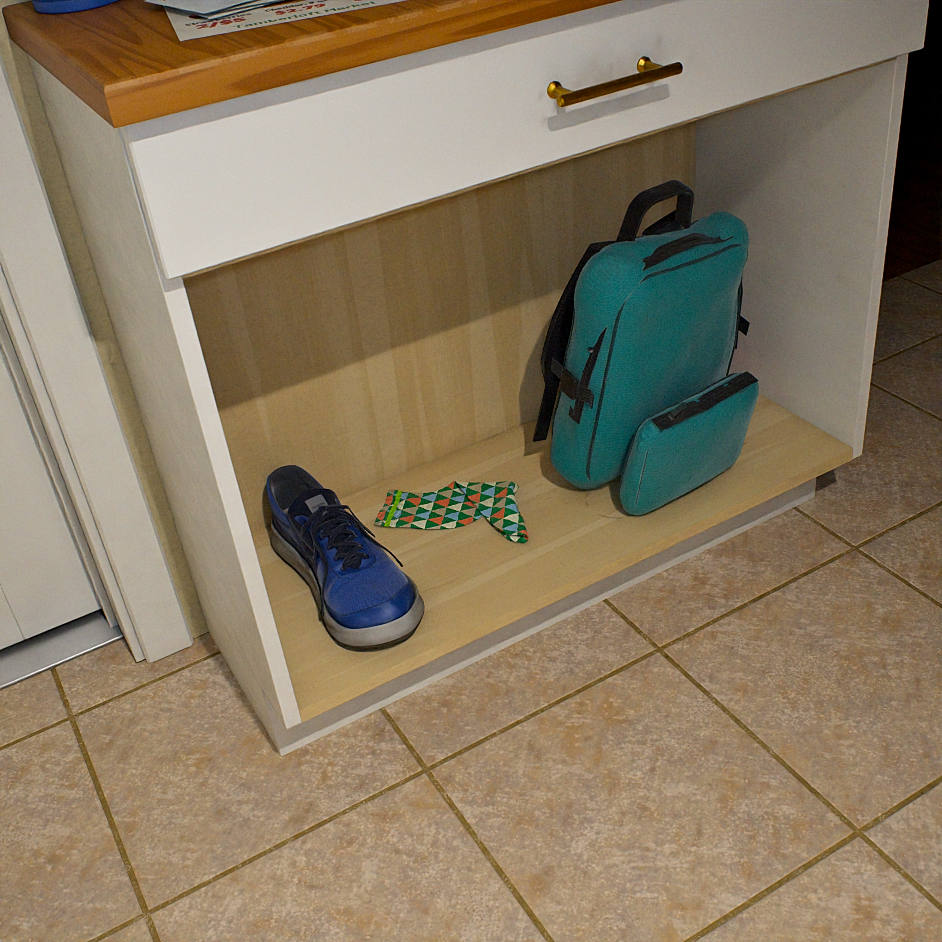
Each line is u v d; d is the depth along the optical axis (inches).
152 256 34.71
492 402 61.17
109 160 35.20
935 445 66.15
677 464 52.57
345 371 55.48
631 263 47.84
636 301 48.21
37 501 56.05
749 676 52.63
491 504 56.60
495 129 37.68
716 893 43.49
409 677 53.39
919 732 48.89
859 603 55.88
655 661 54.04
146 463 52.73
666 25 39.20
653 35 39.12
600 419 52.21
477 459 60.54
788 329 58.92
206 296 49.98
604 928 42.76
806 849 44.69
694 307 50.36
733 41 40.98
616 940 42.30
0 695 56.73
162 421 45.81
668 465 52.22
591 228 59.10
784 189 55.37
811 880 43.53
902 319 78.84
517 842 46.36
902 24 44.81
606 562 52.41
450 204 54.12
